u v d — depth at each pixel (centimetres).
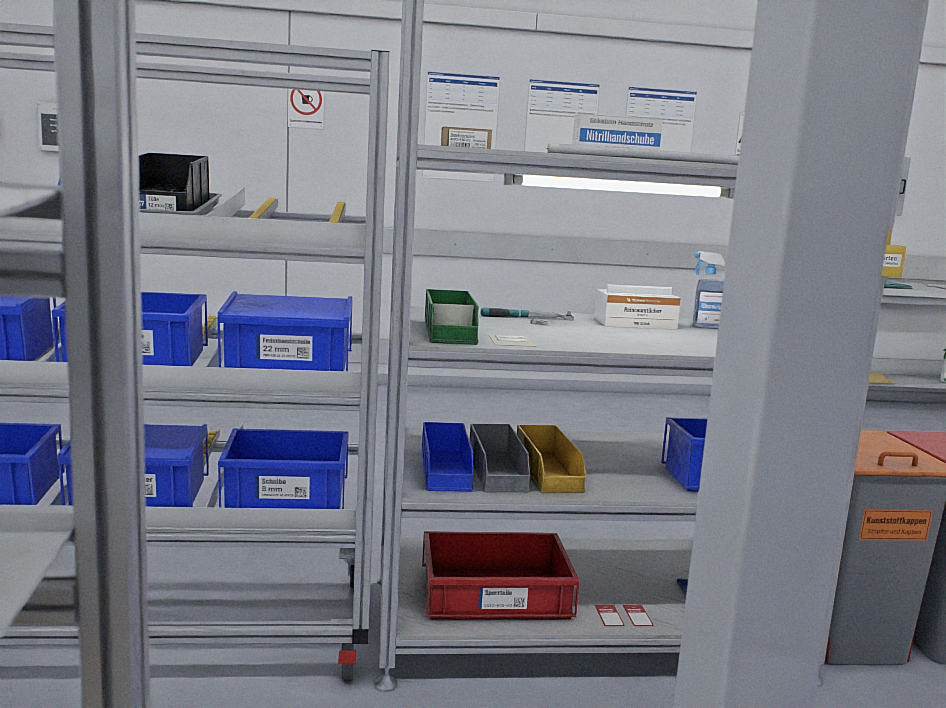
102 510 60.7
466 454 223.8
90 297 57.3
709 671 80.9
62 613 60.2
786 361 72.2
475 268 510.7
